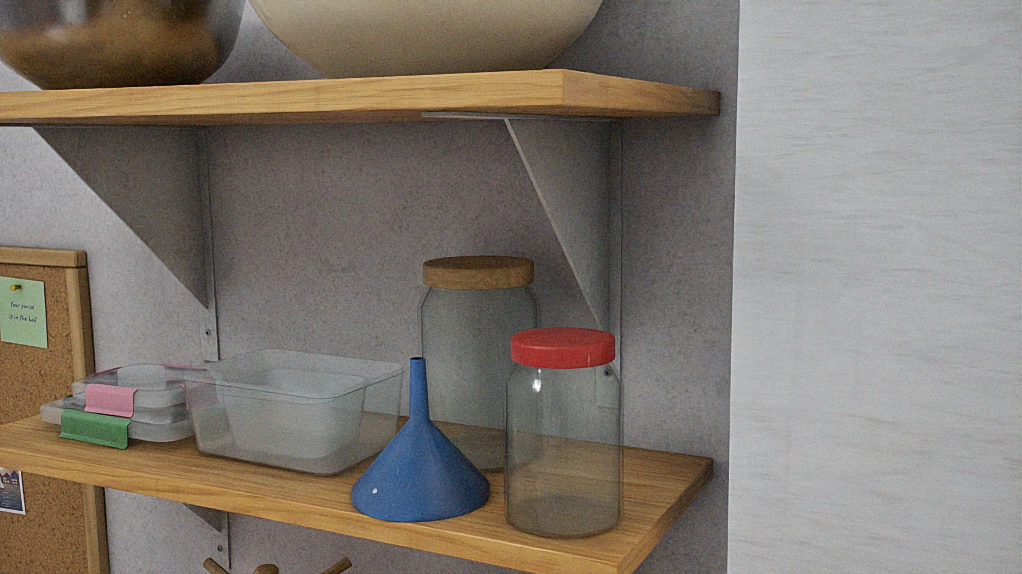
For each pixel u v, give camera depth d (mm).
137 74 762
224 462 793
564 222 715
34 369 1127
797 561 615
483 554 638
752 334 607
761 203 593
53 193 1089
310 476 757
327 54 621
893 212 564
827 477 600
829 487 601
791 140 581
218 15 781
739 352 612
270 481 747
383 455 698
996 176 540
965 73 539
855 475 593
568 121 712
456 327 882
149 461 799
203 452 820
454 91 510
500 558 633
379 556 957
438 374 897
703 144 759
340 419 910
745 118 590
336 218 924
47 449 835
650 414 809
